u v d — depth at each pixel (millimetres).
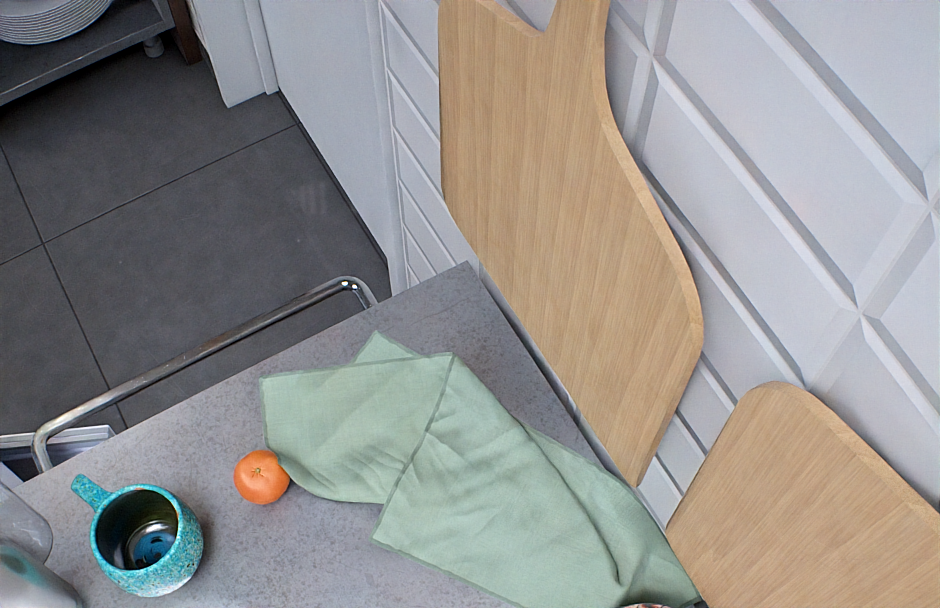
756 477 669
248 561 1009
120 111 2305
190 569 959
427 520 1021
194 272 2145
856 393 594
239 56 2188
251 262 2153
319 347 1094
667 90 622
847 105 479
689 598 994
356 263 2151
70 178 2237
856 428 612
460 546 1013
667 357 706
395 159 1273
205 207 2205
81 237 2179
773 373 674
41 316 2108
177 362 1108
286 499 1032
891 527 542
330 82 1860
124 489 942
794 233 574
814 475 595
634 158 706
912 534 526
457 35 765
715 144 604
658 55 611
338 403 1068
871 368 568
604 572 982
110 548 981
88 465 1046
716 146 604
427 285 1122
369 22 1058
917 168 456
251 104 2308
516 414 1066
